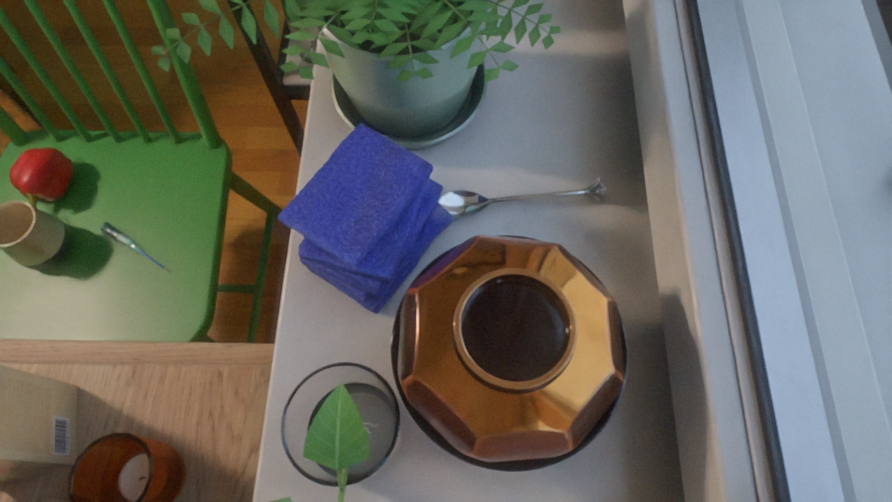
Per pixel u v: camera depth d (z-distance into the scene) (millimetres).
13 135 971
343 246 407
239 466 519
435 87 439
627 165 510
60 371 553
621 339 370
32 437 472
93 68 1617
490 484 409
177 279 896
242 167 1492
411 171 431
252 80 1599
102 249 916
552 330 334
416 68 412
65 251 895
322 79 548
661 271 418
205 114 927
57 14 1694
